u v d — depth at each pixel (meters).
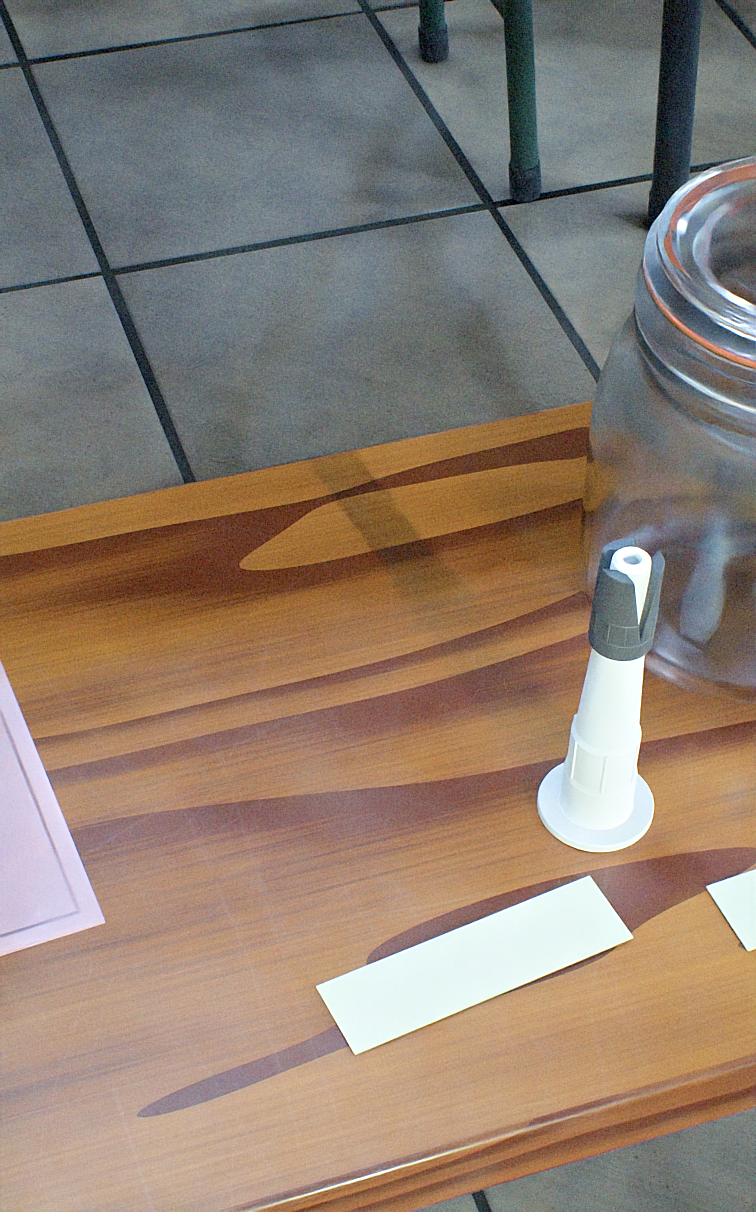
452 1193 0.587
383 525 0.742
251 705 0.682
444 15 1.794
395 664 0.696
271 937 0.619
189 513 0.744
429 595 0.719
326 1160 0.569
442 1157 0.572
